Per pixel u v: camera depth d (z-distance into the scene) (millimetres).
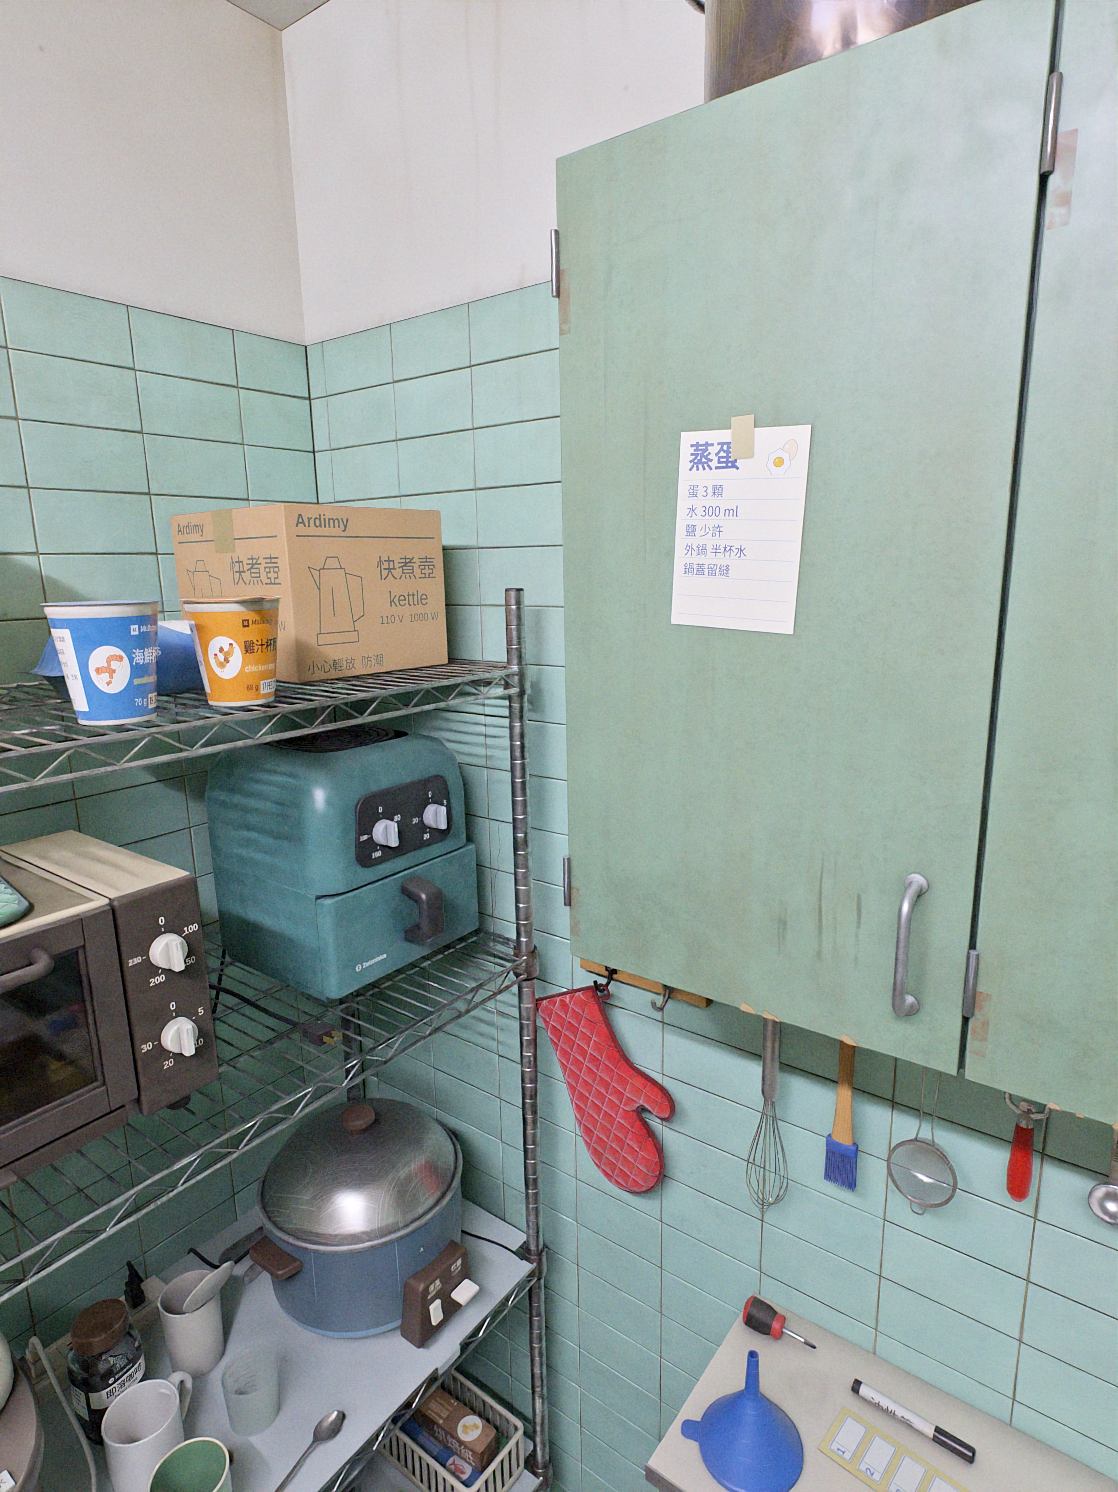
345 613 1012
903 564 582
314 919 1007
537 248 1054
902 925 596
